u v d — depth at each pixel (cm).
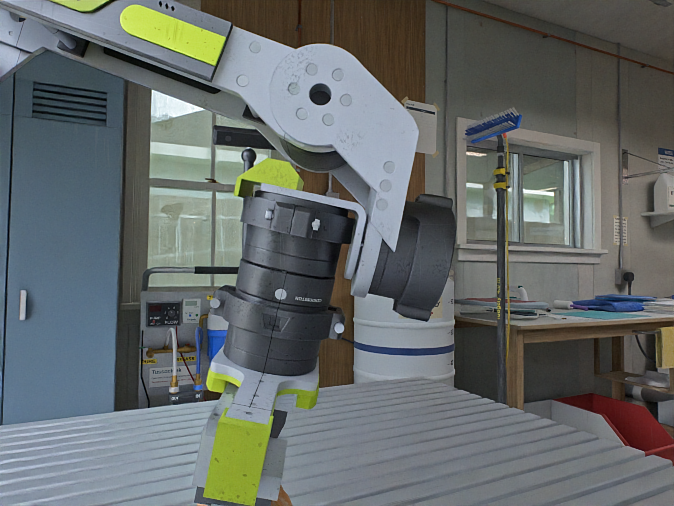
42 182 138.3
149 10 24.4
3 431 66.2
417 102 257.1
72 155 141.8
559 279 299.8
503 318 197.0
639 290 333.3
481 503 47.5
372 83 24.5
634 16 295.0
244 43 24.9
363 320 201.0
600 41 323.6
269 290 25.0
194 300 190.2
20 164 136.2
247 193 27.9
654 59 349.0
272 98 24.3
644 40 325.3
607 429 247.1
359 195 30.9
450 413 76.0
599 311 266.8
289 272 25.7
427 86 260.5
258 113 24.8
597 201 314.9
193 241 436.4
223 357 26.5
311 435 65.3
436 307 193.9
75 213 141.7
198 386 163.9
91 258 143.1
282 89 24.4
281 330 24.9
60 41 29.8
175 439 63.2
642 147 339.7
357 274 25.7
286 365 25.5
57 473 52.7
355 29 242.2
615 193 325.4
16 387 134.1
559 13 292.5
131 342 193.1
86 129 143.6
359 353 203.3
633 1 278.7
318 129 24.4
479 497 47.9
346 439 63.9
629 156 333.2
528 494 48.7
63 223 140.3
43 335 137.3
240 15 216.8
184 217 420.4
